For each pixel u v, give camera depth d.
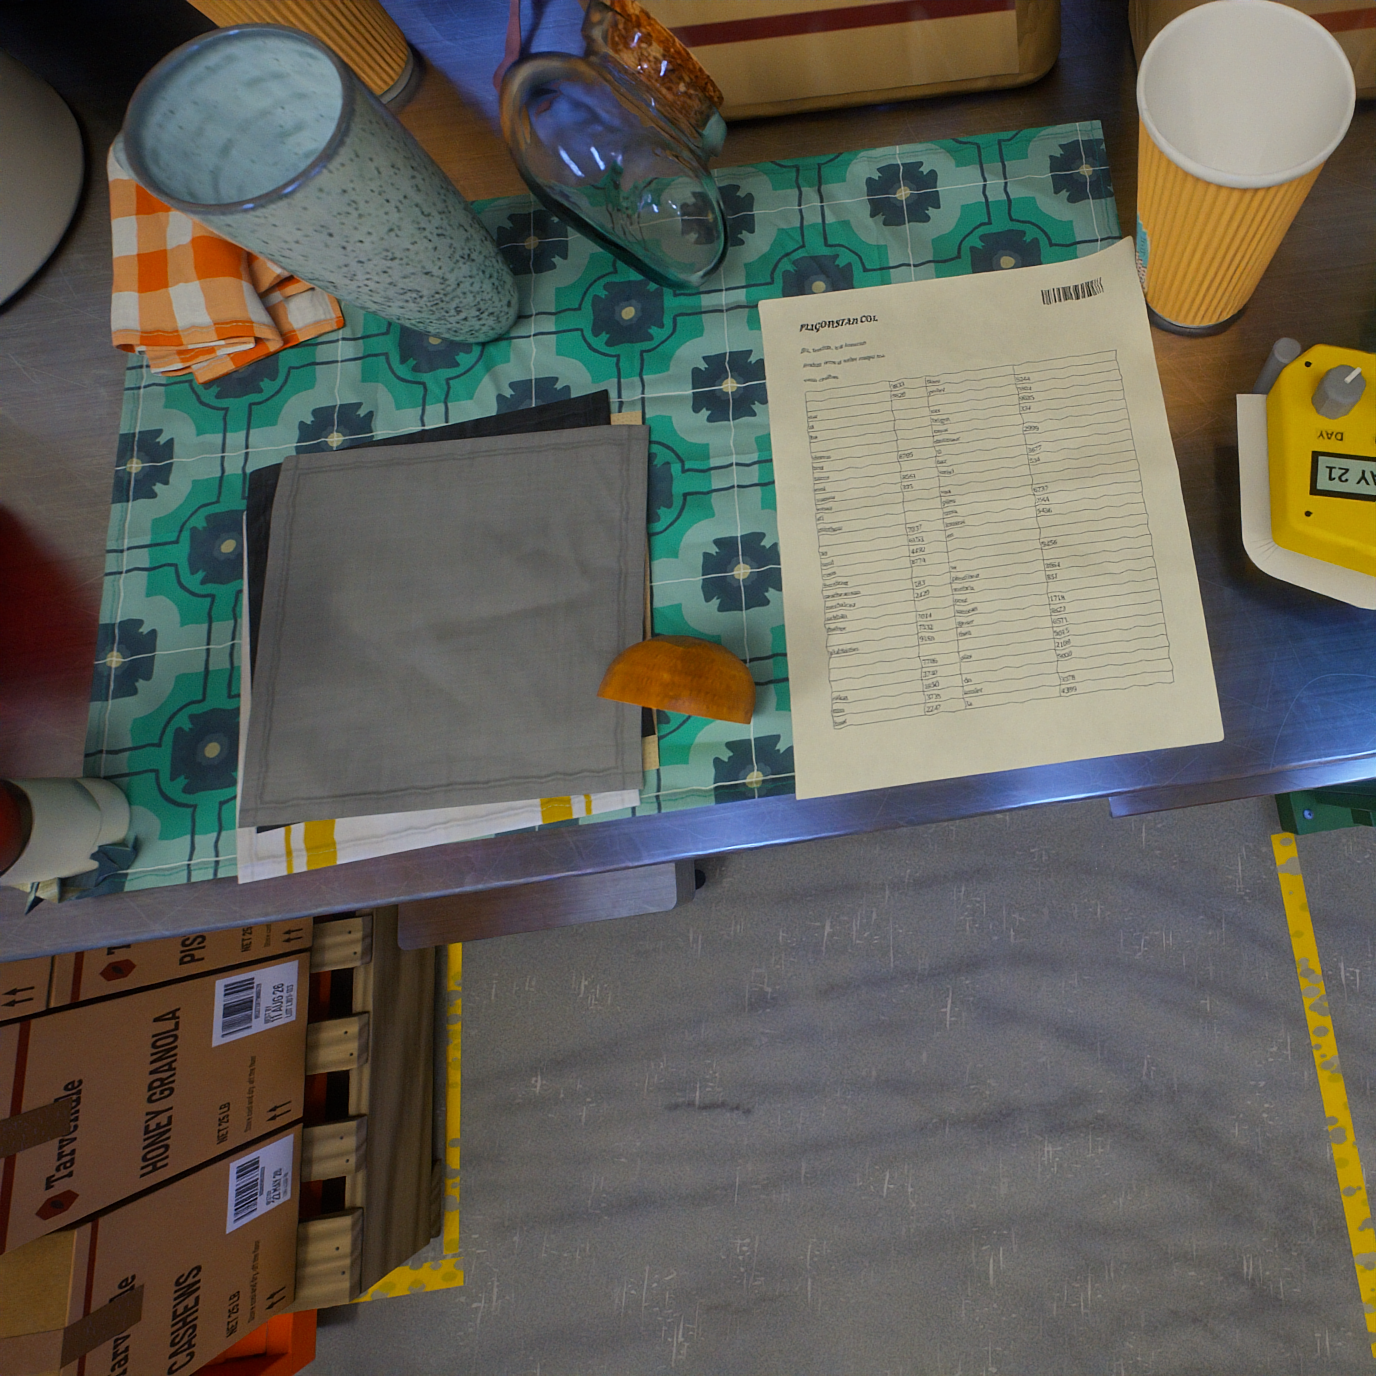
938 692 0.253
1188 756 0.250
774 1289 0.990
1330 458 0.228
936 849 1.099
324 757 0.246
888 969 1.067
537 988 1.065
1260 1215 1.004
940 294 0.282
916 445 0.270
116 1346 0.718
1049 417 0.272
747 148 0.298
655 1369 0.973
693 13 0.255
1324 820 1.026
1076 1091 1.035
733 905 1.086
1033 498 0.266
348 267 0.218
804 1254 0.998
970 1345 0.976
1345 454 0.229
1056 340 0.279
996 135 0.297
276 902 0.242
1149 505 0.266
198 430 0.274
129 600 0.262
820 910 1.084
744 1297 0.988
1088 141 0.297
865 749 0.249
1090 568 0.261
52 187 0.285
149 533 0.266
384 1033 0.967
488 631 0.254
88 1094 0.724
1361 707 0.253
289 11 0.262
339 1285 0.879
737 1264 0.996
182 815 0.247
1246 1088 1.034
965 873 1.092
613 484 0.264
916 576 0.261
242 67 0.211
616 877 0.990
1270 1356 0.972
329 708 0.249
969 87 0.296
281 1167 0.882
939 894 1.087
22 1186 0.672
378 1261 0.916
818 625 0.258
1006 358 0.277
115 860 0.240
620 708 0.248
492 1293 0.991
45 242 0.286
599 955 1.073
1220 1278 0.989
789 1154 1.021
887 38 0.272
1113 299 0.278
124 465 0.272
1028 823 1.106
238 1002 0.862
